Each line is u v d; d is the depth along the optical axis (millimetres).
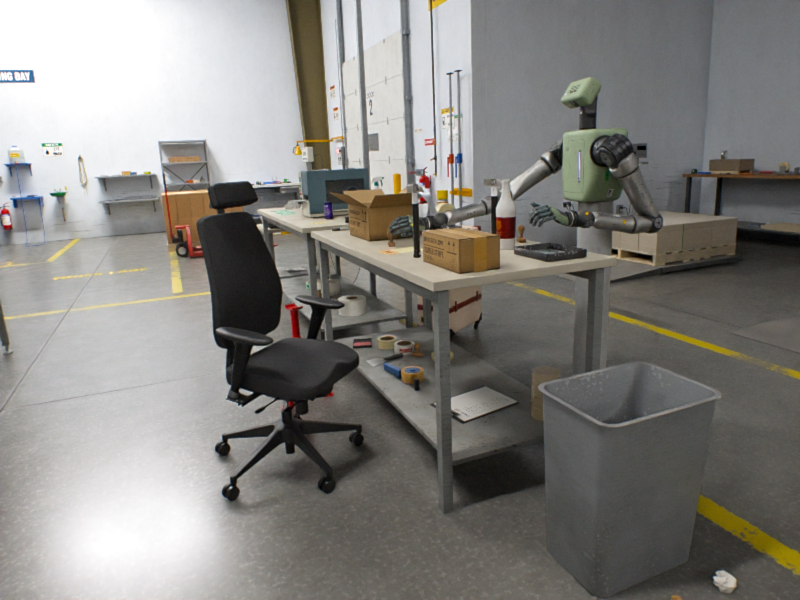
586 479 1504
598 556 1520
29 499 2143
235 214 2258
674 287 5050
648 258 6066
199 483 2220
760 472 2119
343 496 2097
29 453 2505
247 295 2202
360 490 2132
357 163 10458
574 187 2367
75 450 2520
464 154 6885
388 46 8417
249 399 2063
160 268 7176
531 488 2096
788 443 2316
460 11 6528
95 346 4041
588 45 7044
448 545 1804
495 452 2005
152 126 11091
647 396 1796
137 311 5010
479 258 1845
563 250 2149
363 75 4411
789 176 6367
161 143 11120
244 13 11336
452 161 6978
